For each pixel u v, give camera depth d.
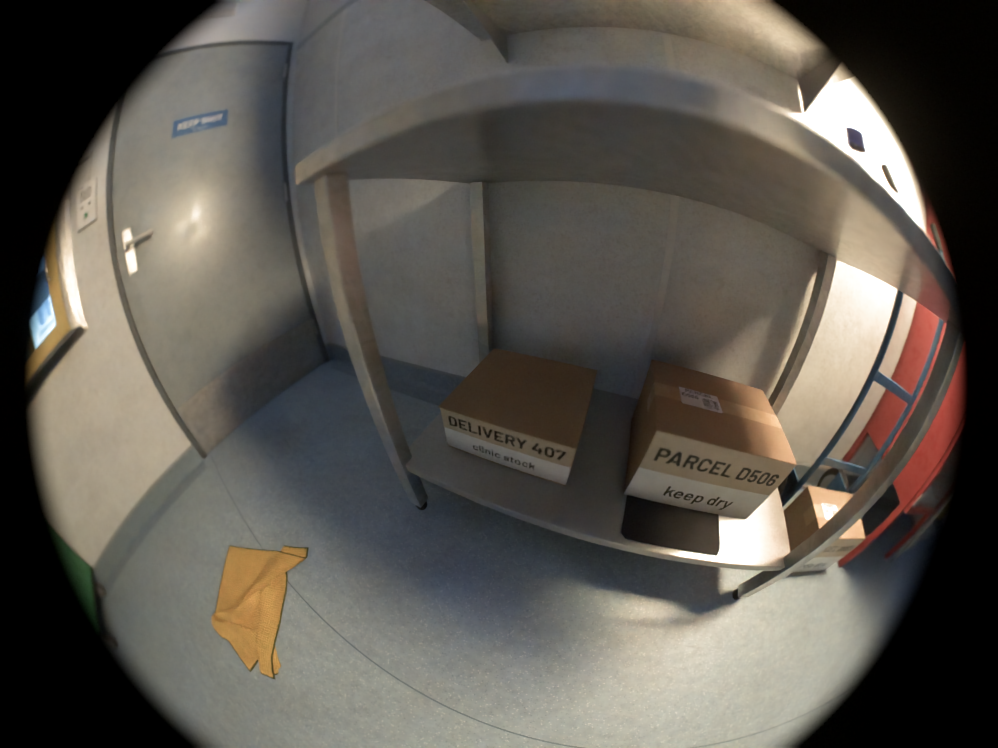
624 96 0.101
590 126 0.167
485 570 0.587
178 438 0.641
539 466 0.548
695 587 0.457
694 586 0.461
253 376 1.037
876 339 0.226
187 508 0.550
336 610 0.452
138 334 0.402
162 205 0.316
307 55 0.396
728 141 0.101
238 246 0.774
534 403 0.577
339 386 1.269
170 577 0.283
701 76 0.216
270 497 0.705
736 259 0.462
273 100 0.502
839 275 0.273
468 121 0.169
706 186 0.275
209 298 0.717
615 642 0.395
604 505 0.501
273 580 0.456
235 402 0.952
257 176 0.697
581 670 0.352
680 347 0.665
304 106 0.608
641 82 0.088
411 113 0.160
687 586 0.467
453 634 0.444
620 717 0.224
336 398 1.186
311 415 1.081
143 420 0.453
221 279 0.749
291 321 1.192
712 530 0.400
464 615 0.486
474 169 0.422
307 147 0.751
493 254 0.770
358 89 0.530
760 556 0.312
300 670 0.279
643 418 0.540
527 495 0.536
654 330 0.678
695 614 0.395
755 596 0.358
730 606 0.372
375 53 0.411
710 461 0.379
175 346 0.598
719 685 0.196
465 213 0.726
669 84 0.079
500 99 0.134
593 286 0.697
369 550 0.613
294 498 0.720
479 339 0.892
